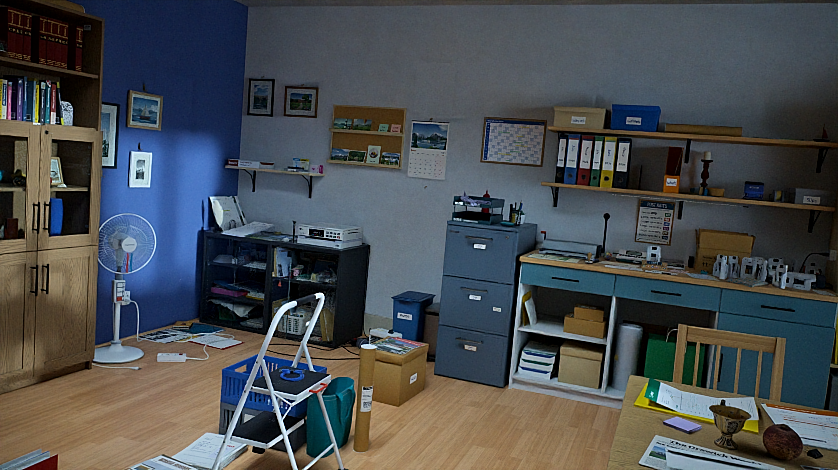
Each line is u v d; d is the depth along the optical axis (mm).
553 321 4460
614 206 4509
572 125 4335
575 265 4001
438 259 4982
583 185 4279
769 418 1856
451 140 4891
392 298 4713
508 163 4736
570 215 4617
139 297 4671
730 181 4246
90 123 3805
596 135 4523
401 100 5012
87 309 3836
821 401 3592
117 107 4265
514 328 4193
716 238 4009
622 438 1618
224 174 5396
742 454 1582
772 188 4164
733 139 3989
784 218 4150
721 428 1608
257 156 5494
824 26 4013
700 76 4272
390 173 5079
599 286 3973
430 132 4921
